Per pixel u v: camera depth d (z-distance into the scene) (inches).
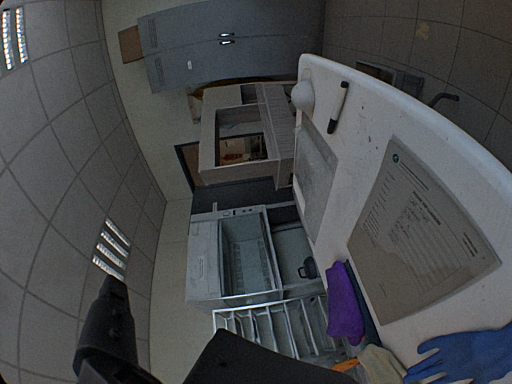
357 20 44.15
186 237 112.99
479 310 4.52
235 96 65.38
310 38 67.32
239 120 69.65
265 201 126.52
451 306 6.17
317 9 58.14
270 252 79.46
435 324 6.97
